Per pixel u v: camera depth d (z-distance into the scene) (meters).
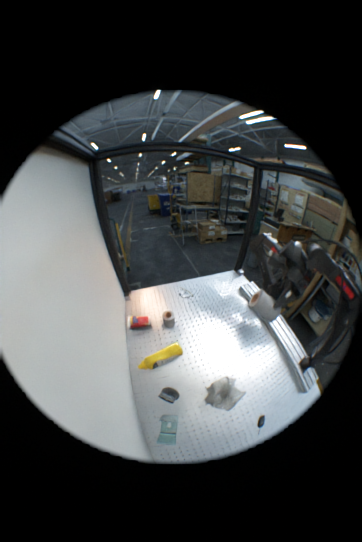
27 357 0.062
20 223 0.079
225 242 3.154
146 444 0.163
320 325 0.893
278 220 1.679
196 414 0.284
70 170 0.185
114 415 0.166
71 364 0.145
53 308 0.152
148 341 0.549
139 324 0.574
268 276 0.545
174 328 0.602
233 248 2.900
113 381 0.265
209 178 2.653
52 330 0.133
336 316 0.152
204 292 0.779
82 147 0.156
